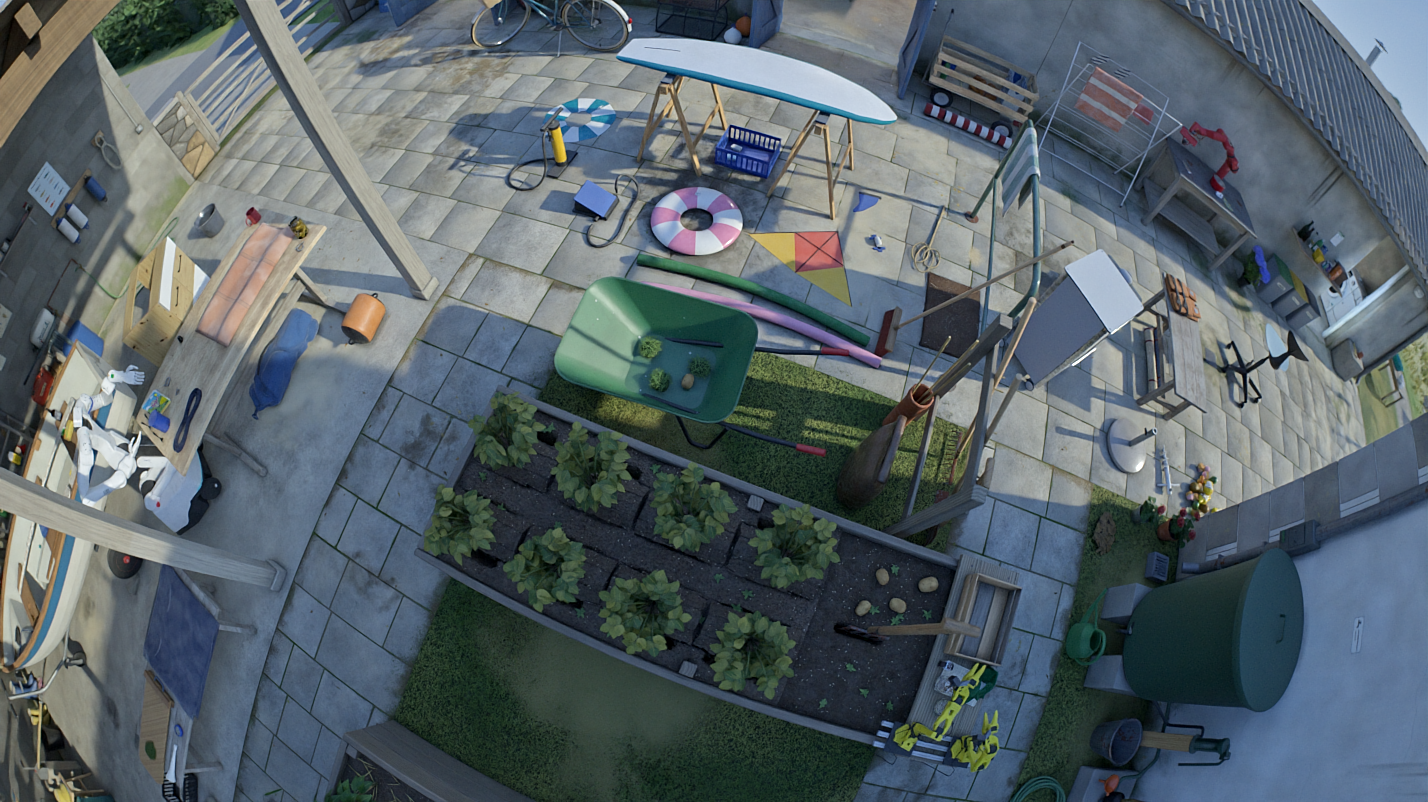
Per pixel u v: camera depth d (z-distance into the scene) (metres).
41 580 1.593
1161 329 3.080
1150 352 3.114
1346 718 0.636
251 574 2.246
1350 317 2.868
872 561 2.224
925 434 2.570
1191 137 2.867
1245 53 1.881
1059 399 3.029
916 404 2.514
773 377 3.055
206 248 3.555
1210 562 2.166
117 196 2.938
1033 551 2.673
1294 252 3.023
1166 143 3.283
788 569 1.885
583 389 3.017
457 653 2.458
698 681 2.004
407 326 3.174
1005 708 2.333
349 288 3.298
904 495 2.803
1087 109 3.181
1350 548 1.040
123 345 3.177
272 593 2.496
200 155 3.921
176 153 3.545
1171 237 3.714
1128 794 1.874
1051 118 3.595
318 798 2.022
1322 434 2.932
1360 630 0.784
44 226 2.033
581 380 2.478
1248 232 2.885
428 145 3.842
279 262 2.486
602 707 2.386
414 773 1.831
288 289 3.316
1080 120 3.787
